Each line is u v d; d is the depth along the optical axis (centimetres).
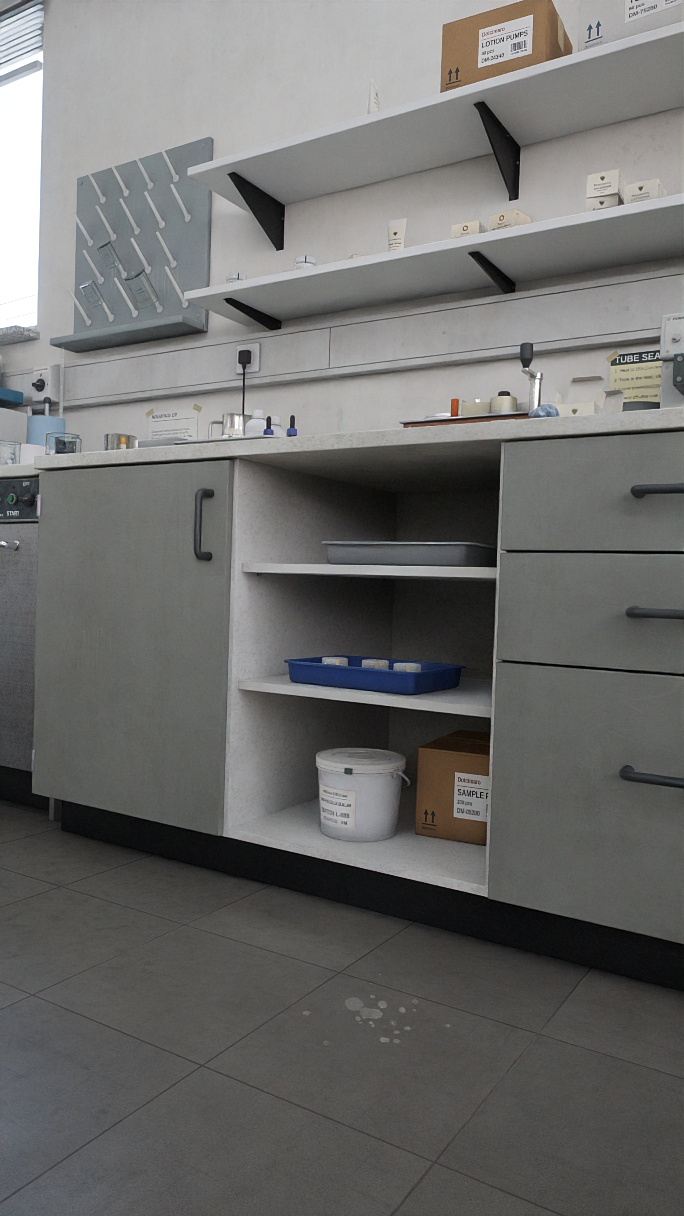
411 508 230.3
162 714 184.0
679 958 137.2
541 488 140.3
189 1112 101.7
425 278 218.7
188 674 180.1
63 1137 96.4
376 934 155.4
